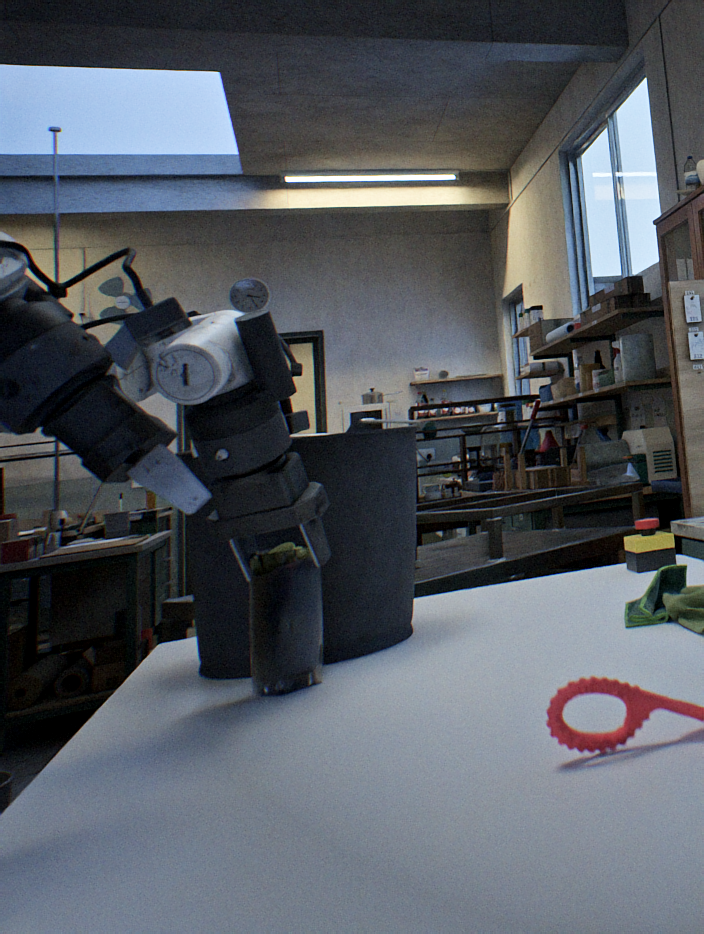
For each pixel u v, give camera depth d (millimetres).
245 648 1231
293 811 740
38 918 629
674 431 4641
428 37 4675
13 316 845
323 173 7441
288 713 1028
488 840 638
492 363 8714
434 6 4712
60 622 5297
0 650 4668
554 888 562
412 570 1370
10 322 842
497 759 793
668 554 1706
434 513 2700
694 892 537
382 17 4620
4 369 832
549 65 5828
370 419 1290
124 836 743
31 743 4774
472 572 2469
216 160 7288
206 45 4500
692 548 2512
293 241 8355
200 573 1268
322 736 926
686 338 2750
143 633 6850
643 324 5000
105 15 4236
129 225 7979
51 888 671
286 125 6390
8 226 7717
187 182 7254
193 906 608
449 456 8453
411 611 1364
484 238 8892
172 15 4321
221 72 5452
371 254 8543
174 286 8002
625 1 5040
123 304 7612
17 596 6637
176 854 693
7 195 6880
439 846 640
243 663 1232
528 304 7538
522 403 6831
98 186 7064
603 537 2837
